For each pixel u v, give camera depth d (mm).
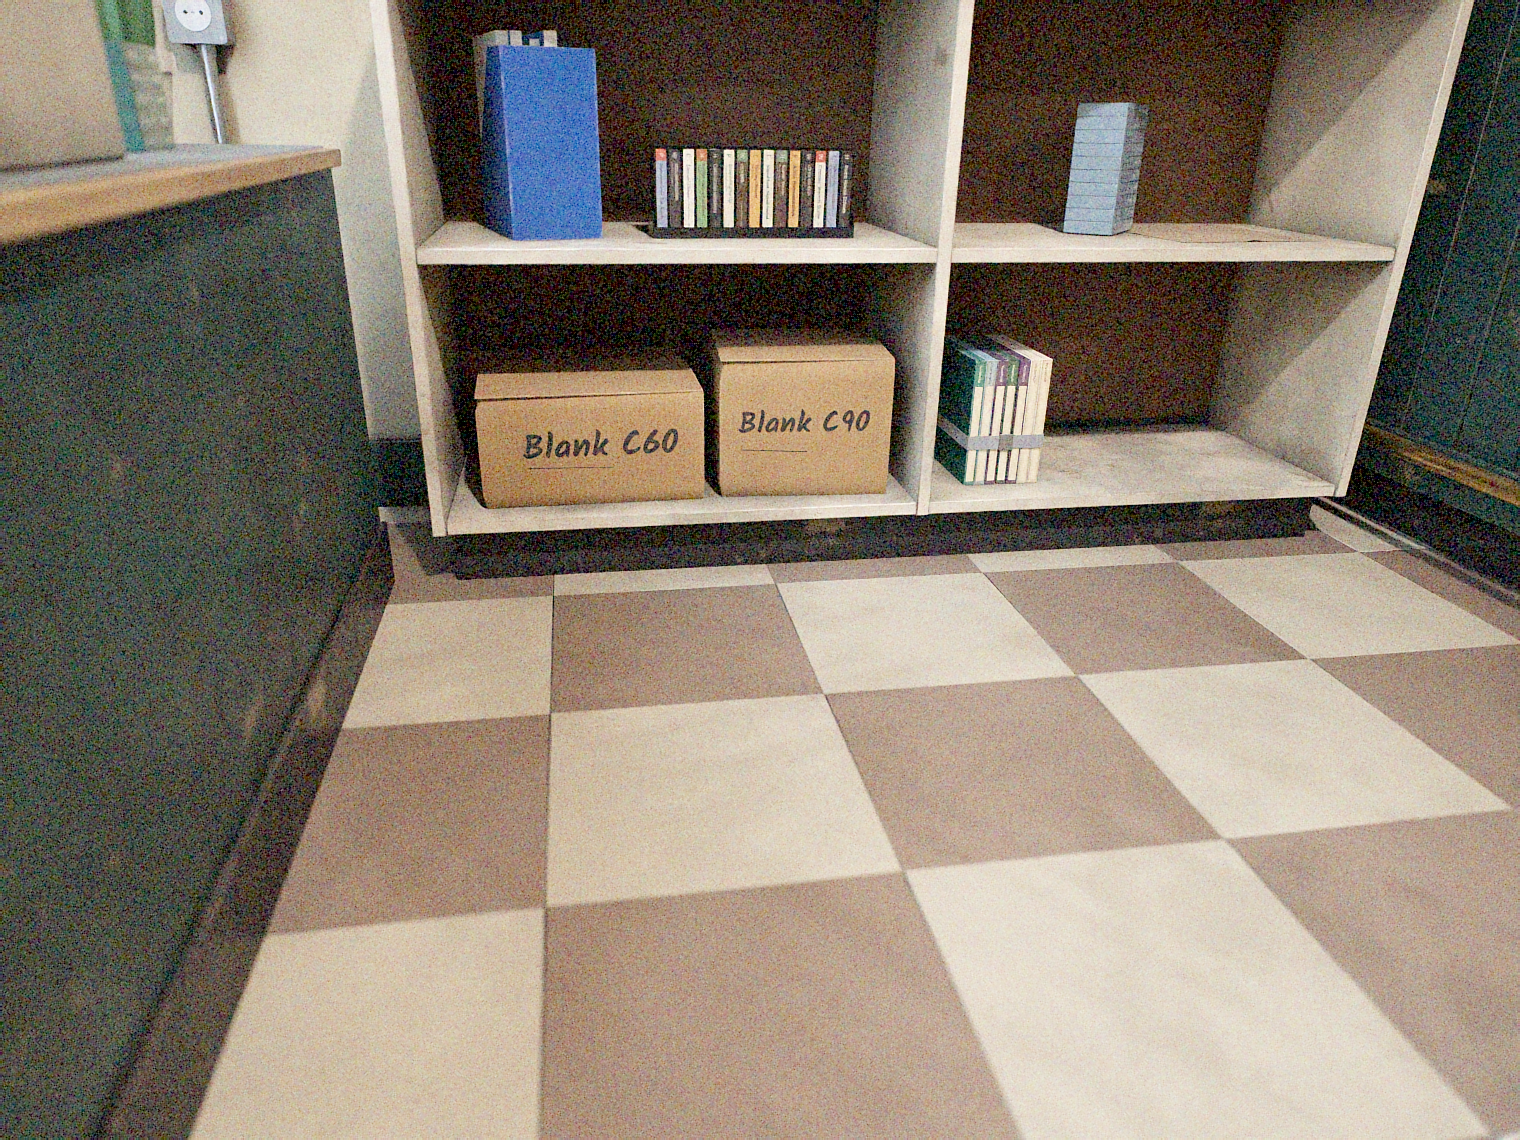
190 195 714
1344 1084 696
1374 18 1435
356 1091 677
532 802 964
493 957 786
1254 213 1708
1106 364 1793
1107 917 838
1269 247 1393
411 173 1213
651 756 1037
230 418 807
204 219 773
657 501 1436
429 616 1316
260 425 881
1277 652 1266
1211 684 1191
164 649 660
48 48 656
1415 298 1554
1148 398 1832
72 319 562
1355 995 767
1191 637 1299
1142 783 1010
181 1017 637
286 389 965
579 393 1358
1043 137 1622
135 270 647
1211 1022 742
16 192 511
